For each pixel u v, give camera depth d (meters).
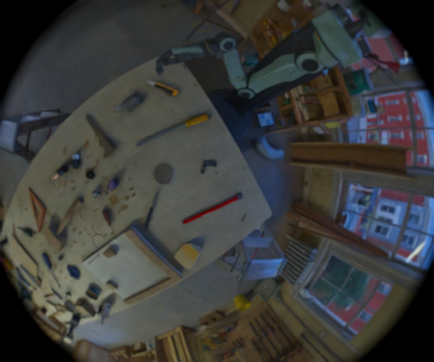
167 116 0.511
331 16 0.132
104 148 0.430
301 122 0.976
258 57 1.374
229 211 0.649
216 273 1.693
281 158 1.610
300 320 1.107
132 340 1.396
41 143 0.779
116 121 0.447
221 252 0.669
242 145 1.559
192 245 0.593
